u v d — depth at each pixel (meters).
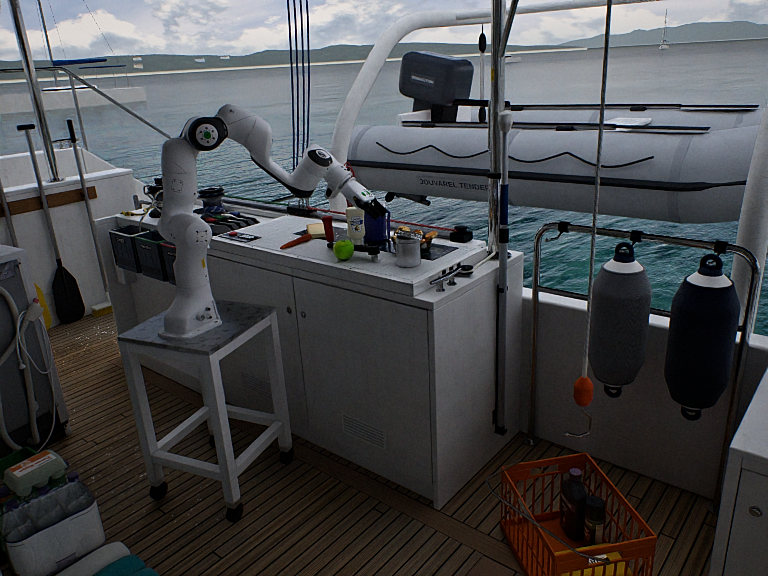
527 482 2.309
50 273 3.919
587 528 1.917
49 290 3.933
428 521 2.143
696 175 2.628
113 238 3.174
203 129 1.908
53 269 3.929
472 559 1.972
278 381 2.343
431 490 2.229
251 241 2.525
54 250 3.874
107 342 3.718
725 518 1.521
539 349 2.430
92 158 4.878
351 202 2.212
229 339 2.036
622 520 2.098
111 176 4.111
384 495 2.283
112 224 3.323
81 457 2.612
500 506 2.195
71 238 3.981
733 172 2.574
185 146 1.965
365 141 3.779
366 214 2.387
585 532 1.931
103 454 2.624
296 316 2.383
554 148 3.028
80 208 3.991
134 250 3.080
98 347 3.657
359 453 2.435
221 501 2.300
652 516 2.109
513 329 2.394
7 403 2.512
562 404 2.439
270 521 2.185
